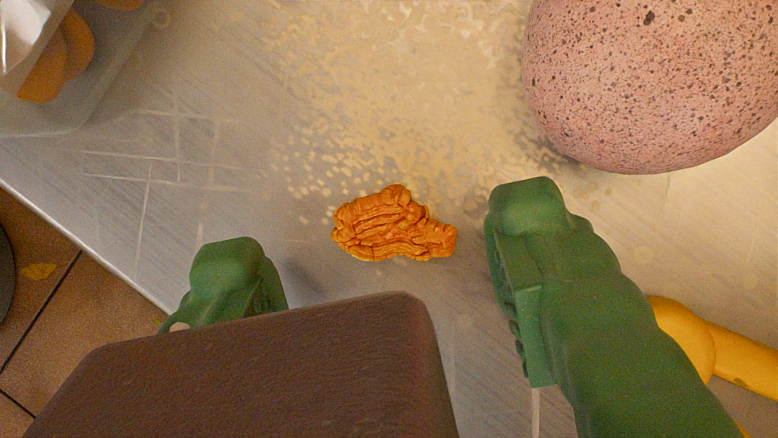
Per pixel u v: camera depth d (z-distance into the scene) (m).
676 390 0.096
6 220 1.137
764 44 0.136
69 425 0.053
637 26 0.138
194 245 0.215
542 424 0.208
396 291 0.062
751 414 0.201
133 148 0.214
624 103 0.144
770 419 0.200
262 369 0.054
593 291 0.125
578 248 0.142
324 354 0.054
